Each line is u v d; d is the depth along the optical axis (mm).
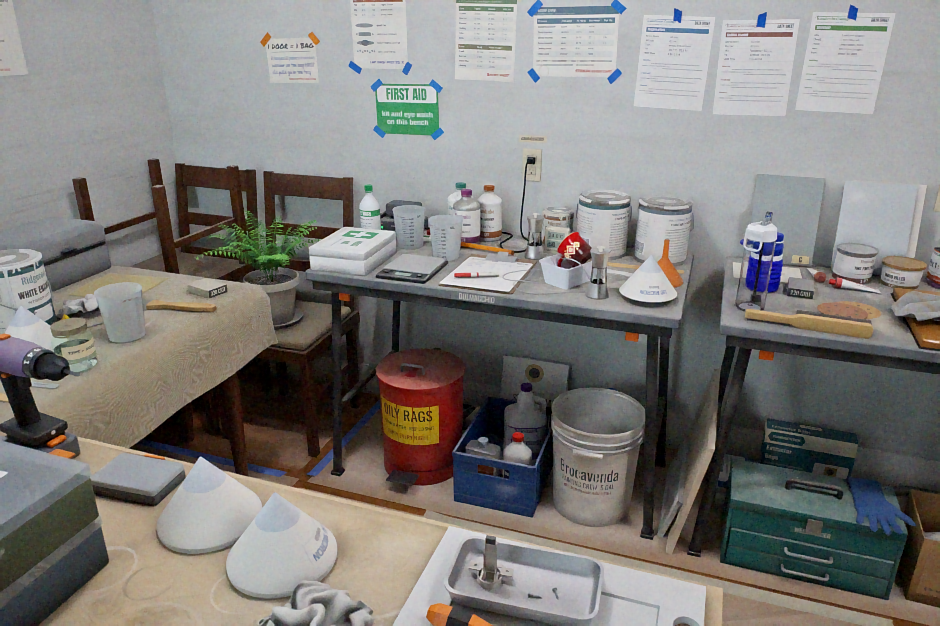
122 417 1739
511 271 2234
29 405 1273
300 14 2643
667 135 2370
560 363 2786
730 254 2443
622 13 2281
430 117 2619
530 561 1027
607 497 2292
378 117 2687
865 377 2442
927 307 1847
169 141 3023
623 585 997
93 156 2669
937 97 2084
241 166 2973
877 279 2190
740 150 2312
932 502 2162
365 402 3093
